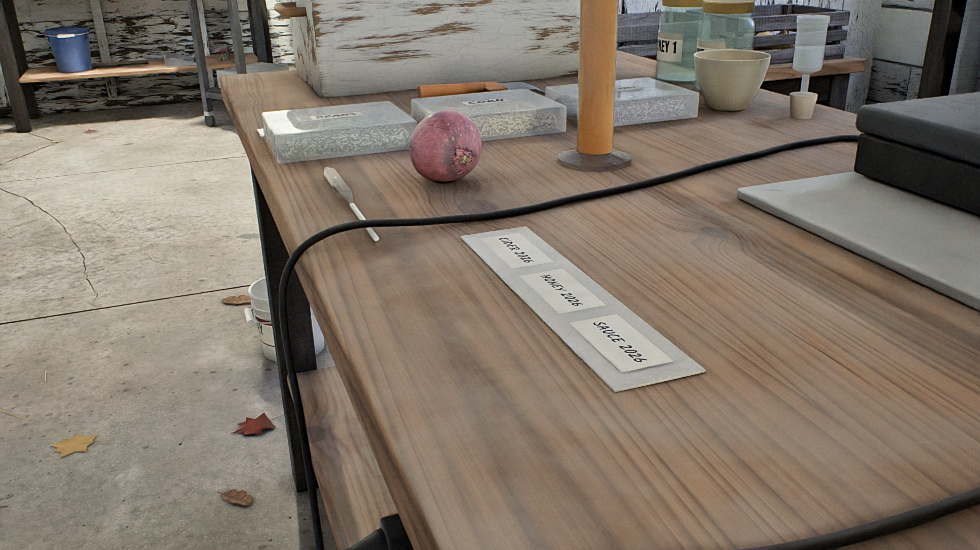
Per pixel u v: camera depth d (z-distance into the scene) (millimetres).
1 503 1720
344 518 1229
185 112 5263
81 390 2133
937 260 608
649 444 423
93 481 1782
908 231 664
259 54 5050
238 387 2131
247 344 2348
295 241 707
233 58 5305
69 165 4148
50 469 1825
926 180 728
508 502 383
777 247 668
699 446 420
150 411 2034
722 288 597
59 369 2236
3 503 1720
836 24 2685
